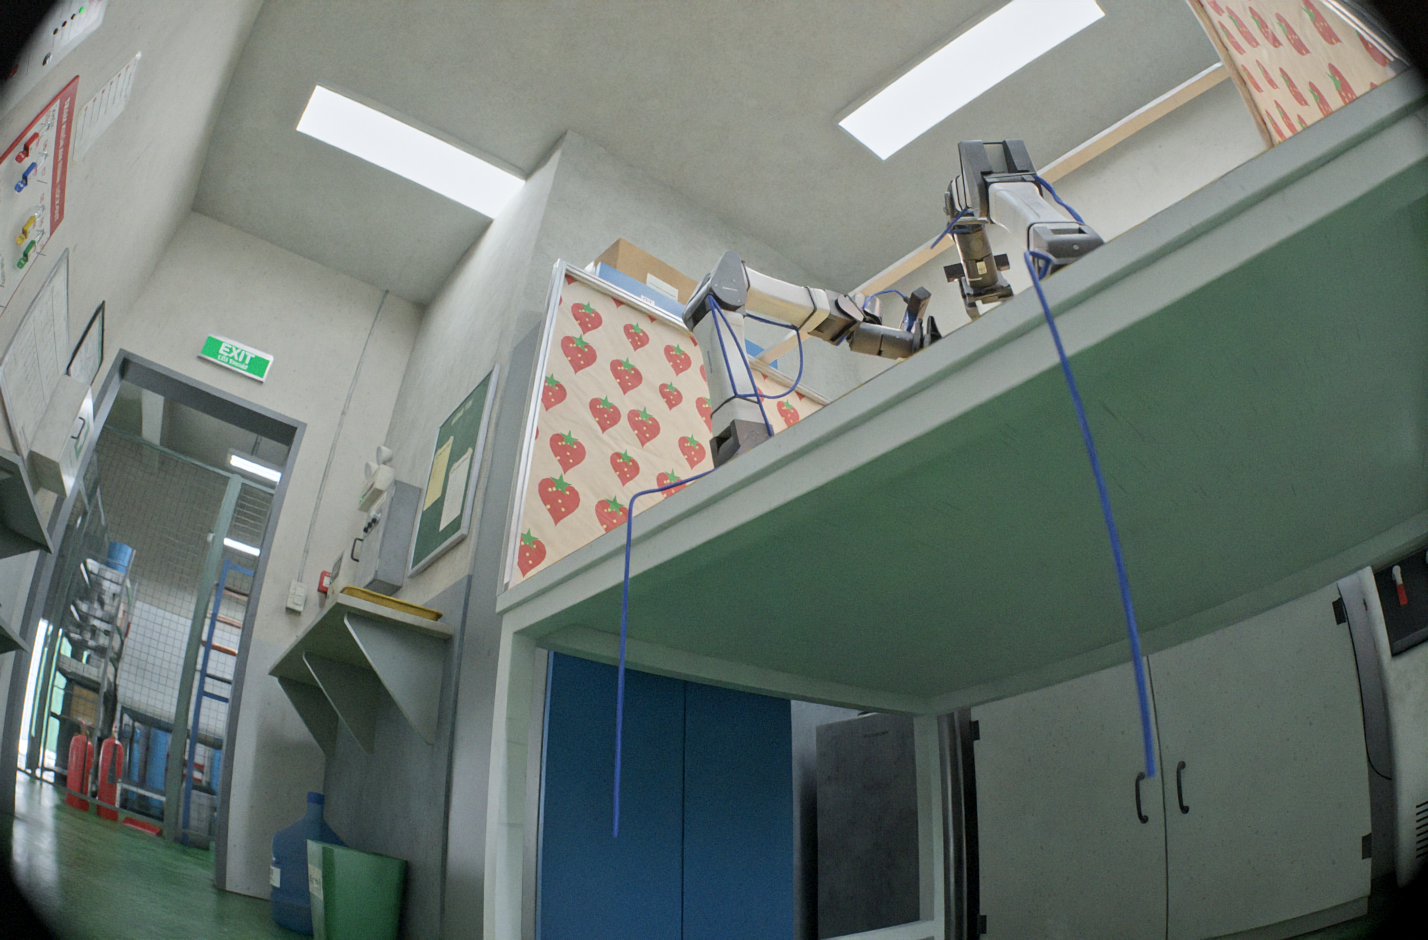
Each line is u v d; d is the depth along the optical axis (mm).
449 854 1375
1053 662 1485
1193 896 1121
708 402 1718
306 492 2854
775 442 754
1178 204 457
